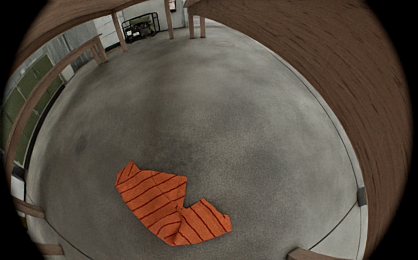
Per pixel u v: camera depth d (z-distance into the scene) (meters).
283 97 0.554
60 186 0.261
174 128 0.454
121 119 0.490
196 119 0.475
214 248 0.231
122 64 0.897
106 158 0.380
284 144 0.406
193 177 0.354
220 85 0.595
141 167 0.369
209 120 0.471
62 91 0.951
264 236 0.239
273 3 0.050
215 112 0.493
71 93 0.782
